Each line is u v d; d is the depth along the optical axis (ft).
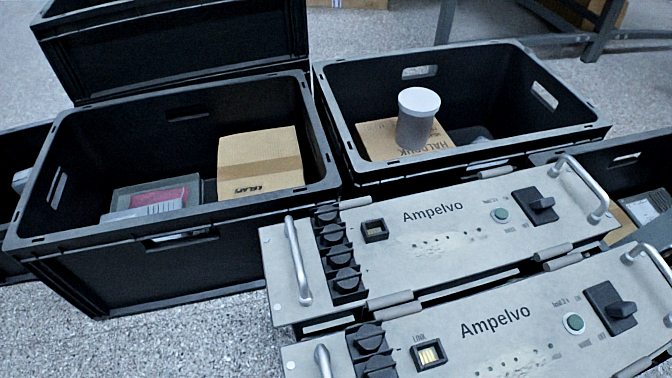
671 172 2.684
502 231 1.432
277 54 2.833
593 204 1.511
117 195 3.061
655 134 2.212
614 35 4.578
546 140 2.211
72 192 2.439
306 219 1.494
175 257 2.166
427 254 1.364
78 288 2.131
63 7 2.485
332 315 1.244
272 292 1.278
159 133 2.839
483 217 1.482
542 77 2.810
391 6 6.182
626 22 6.049
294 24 2.660
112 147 2.819
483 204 1.528
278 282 1.304
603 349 1.090
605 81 4.552
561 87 2.631
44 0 7.640
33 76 5.014
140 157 2.968
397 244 1.403
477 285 1.356
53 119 2.999
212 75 2.751
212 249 2.194
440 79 3.209
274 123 3.045
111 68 2.500
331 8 6.152
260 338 2.410
